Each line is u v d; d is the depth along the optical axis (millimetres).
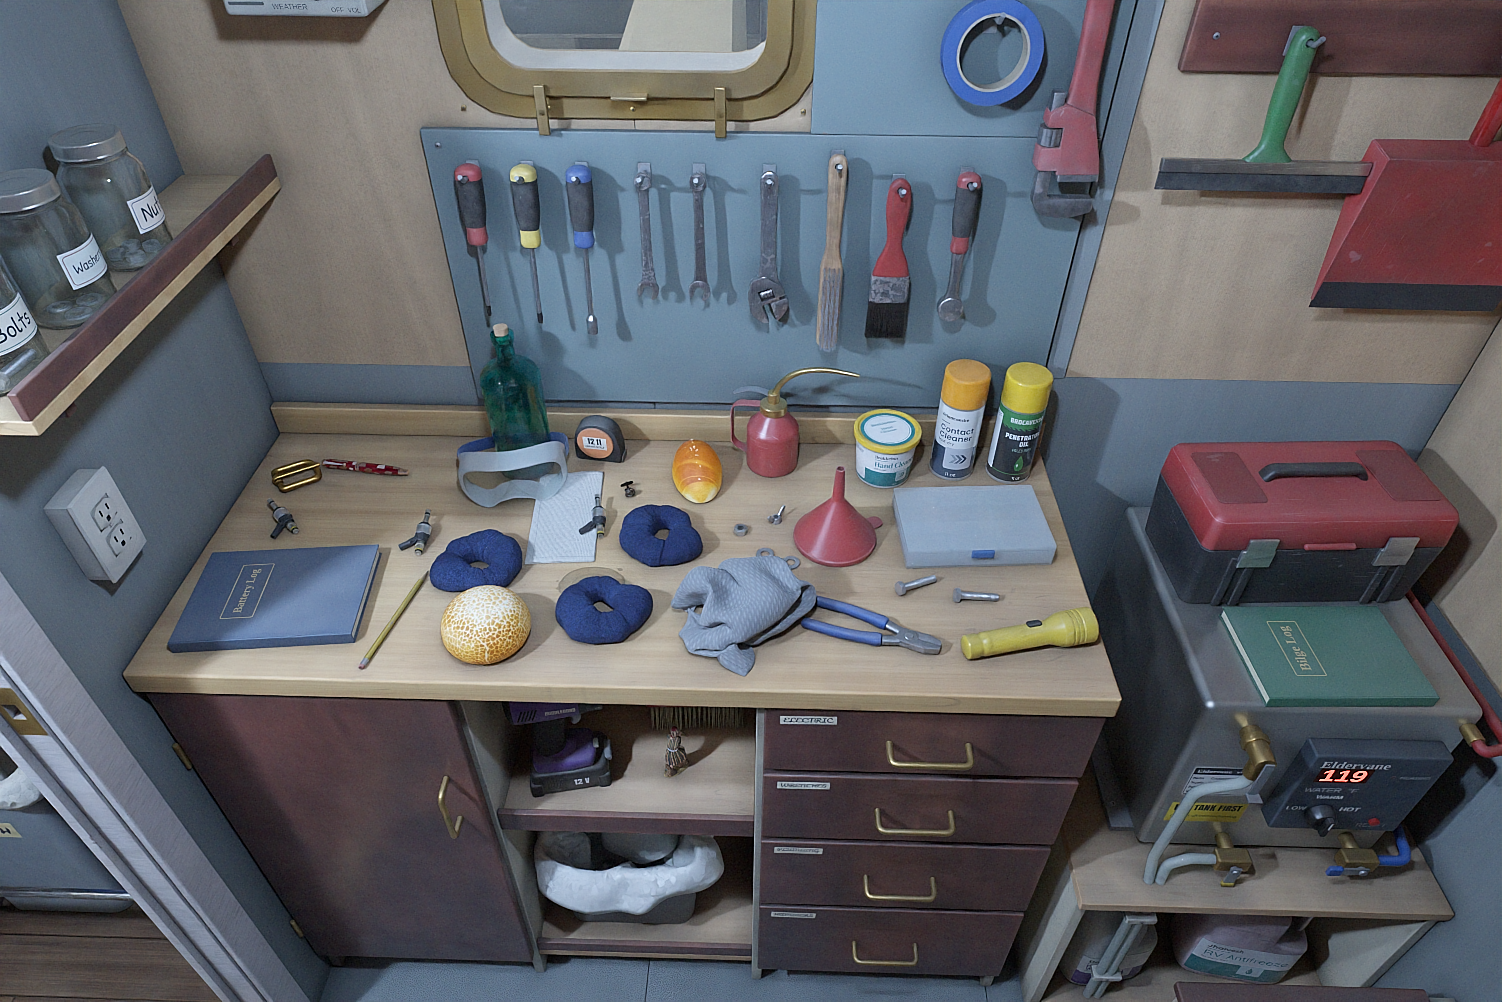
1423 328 1350
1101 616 1633
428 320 1389
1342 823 1353
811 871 1426
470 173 1188
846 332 1365
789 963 1635
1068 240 1264
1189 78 1140
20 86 977
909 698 1131
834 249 1239
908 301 1330
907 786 1271
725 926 1712
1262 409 1448
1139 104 1161
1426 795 1464
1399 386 1414
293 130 1212
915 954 1557
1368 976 1562
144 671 1149
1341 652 1282
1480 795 1355
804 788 1280
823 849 1383
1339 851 1402
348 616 1192
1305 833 1429
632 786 1452
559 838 1617
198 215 1150
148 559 1197
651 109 1174
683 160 1208
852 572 1279
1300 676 1251
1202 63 1113
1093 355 1395
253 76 1170
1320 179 1158
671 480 1423
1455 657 1329
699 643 1156
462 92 1175
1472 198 1151
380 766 1276
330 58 1153
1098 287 1323
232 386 1377
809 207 1244
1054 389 1435
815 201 1239
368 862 1447
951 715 1167
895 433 1379
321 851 1430
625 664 1159
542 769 1408
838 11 1090
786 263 1297
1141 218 1256
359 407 1476
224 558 1270
